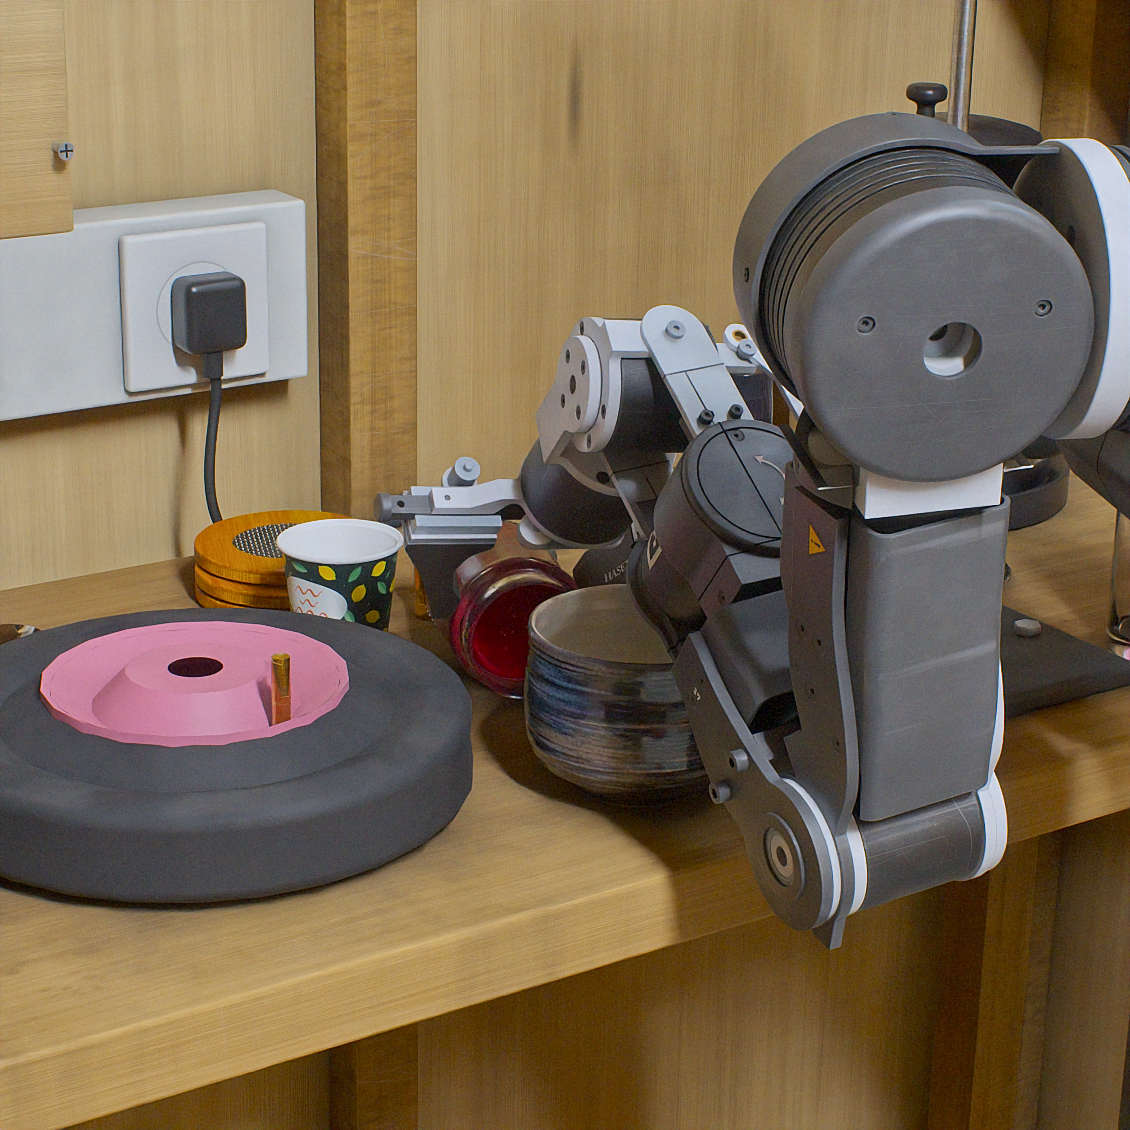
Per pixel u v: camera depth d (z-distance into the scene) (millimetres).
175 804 1012
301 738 1066
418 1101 1687
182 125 1394
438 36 1465
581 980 1736
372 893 1042
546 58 1509
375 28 1397
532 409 1576
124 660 1146
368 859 1041
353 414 1461
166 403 1438
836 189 854
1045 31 1717
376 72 1405
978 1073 1848
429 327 1518
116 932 1006
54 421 1403
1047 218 891
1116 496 916
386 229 1438
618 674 1075
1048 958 1929
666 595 1044
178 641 1162
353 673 1134
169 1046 950
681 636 1046
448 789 1082
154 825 1003
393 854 1051
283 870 1020
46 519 1418
